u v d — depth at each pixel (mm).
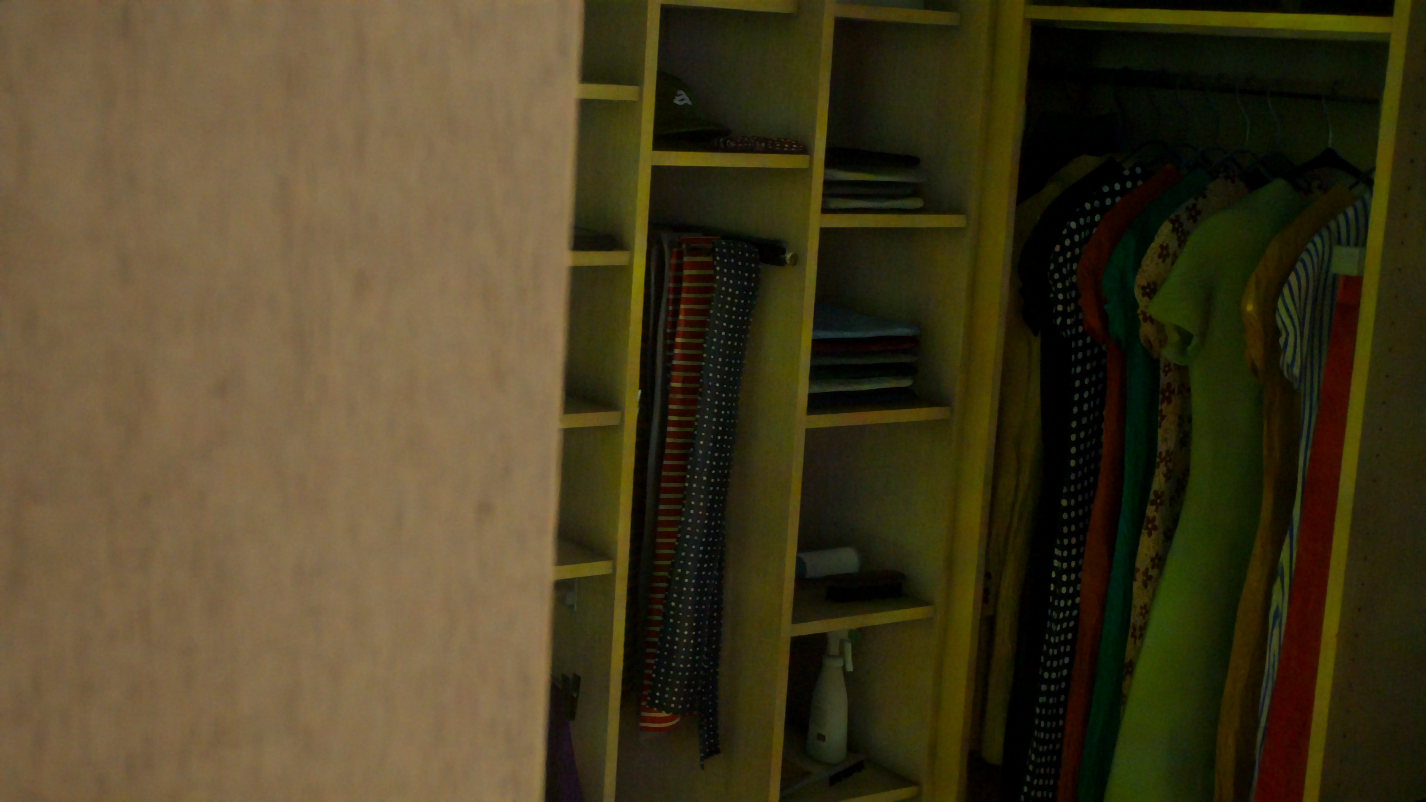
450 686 321
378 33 296
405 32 298
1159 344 2842
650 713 3009
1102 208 2981
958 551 3085
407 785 320
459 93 305
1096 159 3142
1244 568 2854
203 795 301
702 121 2810
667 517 2965
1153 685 2841
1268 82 2924
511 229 313
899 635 3177
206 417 291
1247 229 2749
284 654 304
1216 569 2826
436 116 303
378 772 316
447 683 321
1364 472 2504
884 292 3170
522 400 320
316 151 293
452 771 324
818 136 2821
